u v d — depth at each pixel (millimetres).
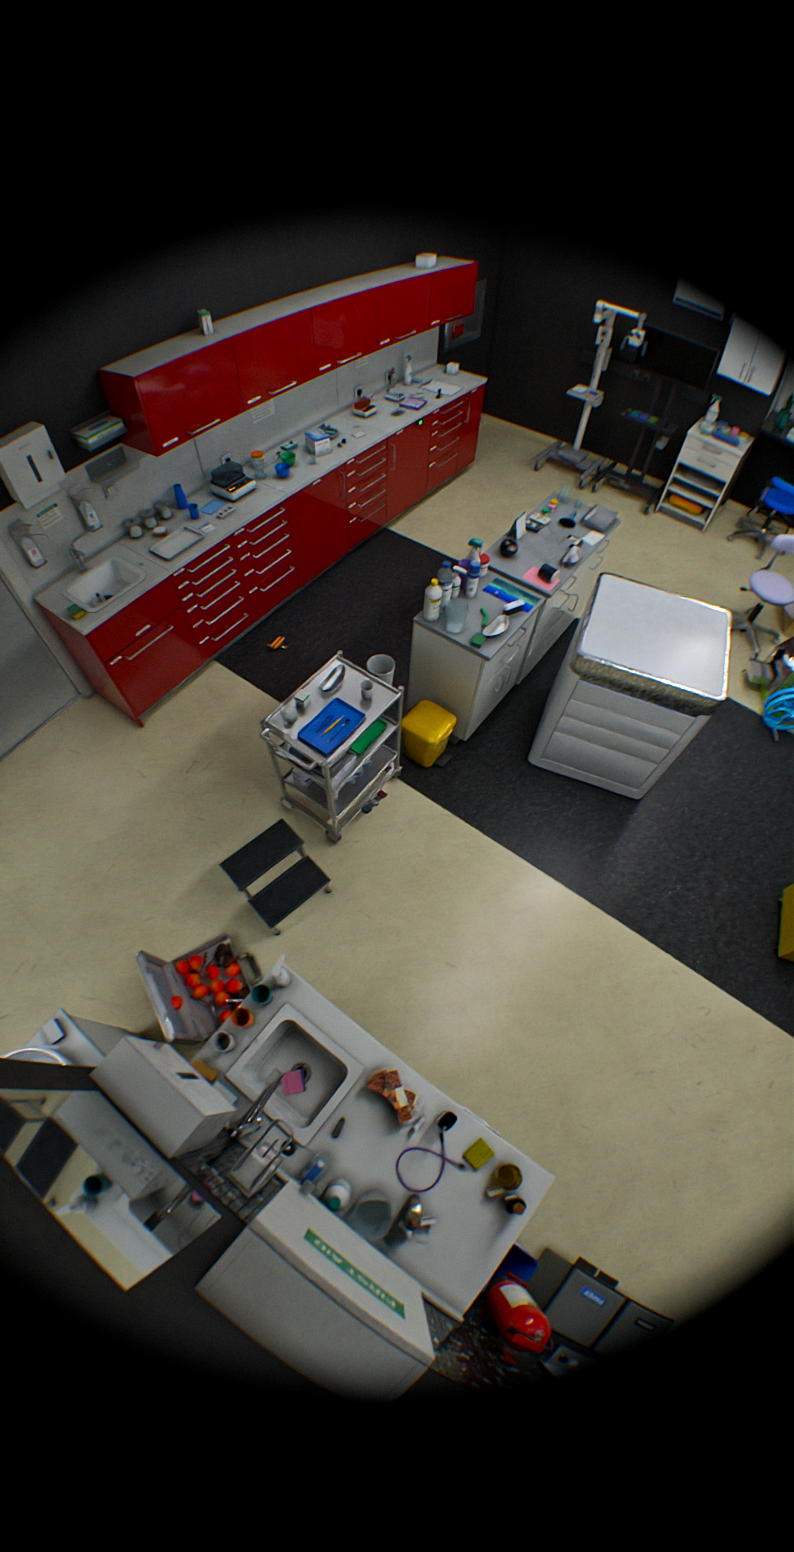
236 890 2977
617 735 2848
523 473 5098
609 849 3099
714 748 3457
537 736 3176
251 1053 1772
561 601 3247
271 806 3239
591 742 2977
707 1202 2195
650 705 2581
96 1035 2050
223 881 3003
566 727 2958
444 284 3477
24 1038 2566
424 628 2830
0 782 3327
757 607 3759
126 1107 1152
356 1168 1611
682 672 2461
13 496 2457
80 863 3052
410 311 3421
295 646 3895
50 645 3191
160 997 2317
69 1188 716
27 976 2724
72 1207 677
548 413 5131
